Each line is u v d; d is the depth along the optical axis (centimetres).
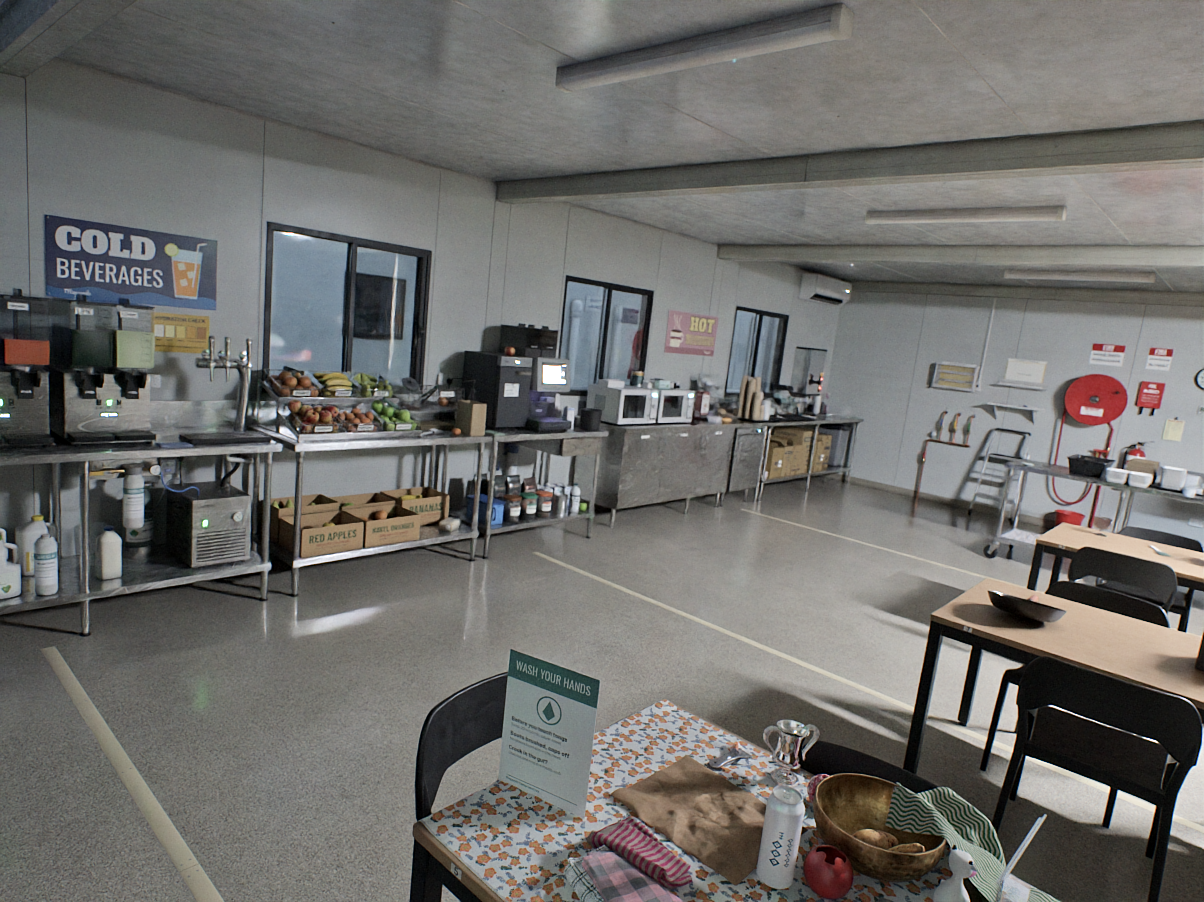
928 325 921.9
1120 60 231.1
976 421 889.7
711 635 431.7
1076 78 248.5
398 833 241.3
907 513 842.0
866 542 689.1
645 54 261.7
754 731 329.2
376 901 212.8
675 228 686.4
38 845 220.1
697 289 756.5
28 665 319.3
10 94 341.0
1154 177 354.8
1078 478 624.3
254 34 291.2
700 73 281.4
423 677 345.8
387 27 269.0
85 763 259.3
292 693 319.6
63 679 310.9
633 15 236.4
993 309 869.5
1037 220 444.9
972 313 886.8
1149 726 226.7
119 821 233.4
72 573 367.4
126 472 357.2
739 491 864.8
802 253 704.4
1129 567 399.1
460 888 131.6
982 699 385.9
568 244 613.9
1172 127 281.3
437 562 507.0
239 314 433.3
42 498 379.6
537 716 149.0
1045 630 284.1
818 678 389.9
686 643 416.6
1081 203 422.4
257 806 246.9
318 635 377.5
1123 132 291.6
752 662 400.9
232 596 414.2
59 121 356.0
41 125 351.3
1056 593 337.5
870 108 300.1
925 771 311.7
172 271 403.0
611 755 169.0
